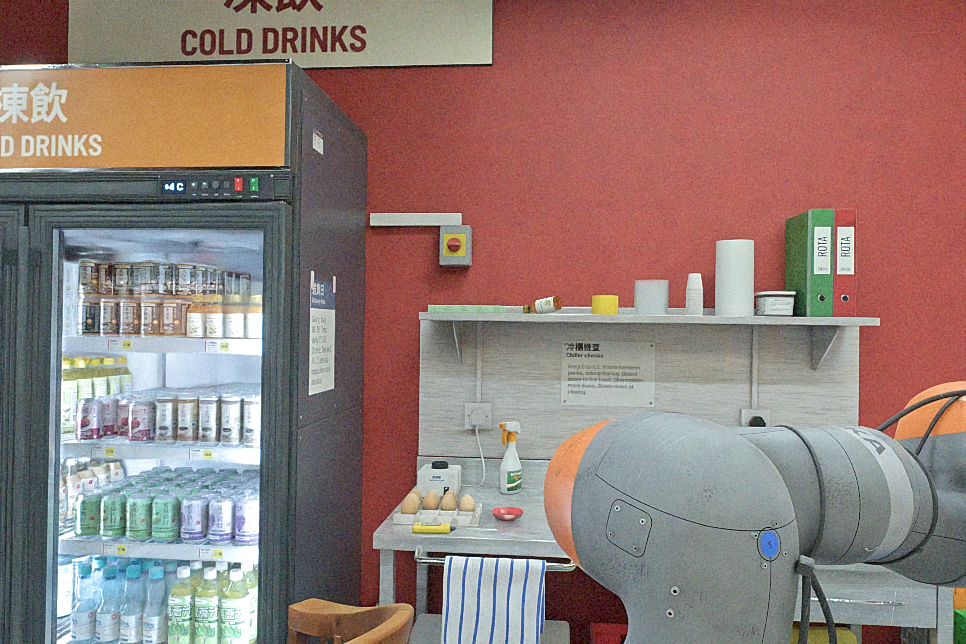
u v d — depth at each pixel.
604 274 2.412
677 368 2.382
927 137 2.316
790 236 2.285
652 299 2.396
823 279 2.110
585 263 2.419
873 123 2.332
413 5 2.473
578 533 0.628
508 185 2.447
